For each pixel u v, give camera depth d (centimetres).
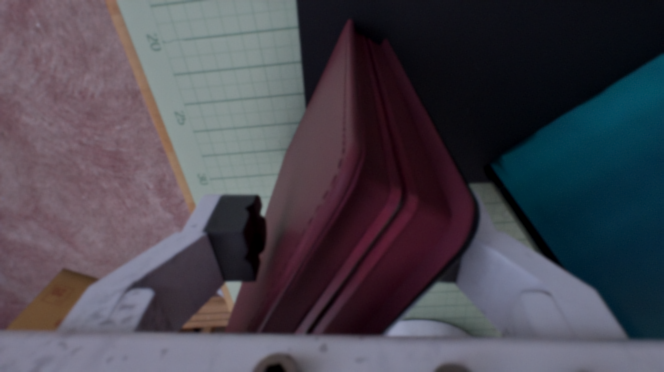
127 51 22.4
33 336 5.1
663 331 12.3
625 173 17.2
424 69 21.8
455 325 35.5
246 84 22.9
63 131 108.5
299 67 22.2
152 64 22.5
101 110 104.3
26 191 121.5
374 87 11.4
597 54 21.0
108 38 93.2
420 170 7.6
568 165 20.0
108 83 99.8
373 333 7.5
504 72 21.7
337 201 5.6
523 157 22.9
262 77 22.7
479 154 24.8
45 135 109.5
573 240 16.8
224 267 8.7
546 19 20.1
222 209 8.7
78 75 98.9
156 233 129.8
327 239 6.7
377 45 20.1
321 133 9.9
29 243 134.9
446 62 21.5
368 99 10.2
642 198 15.8
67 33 92.9
